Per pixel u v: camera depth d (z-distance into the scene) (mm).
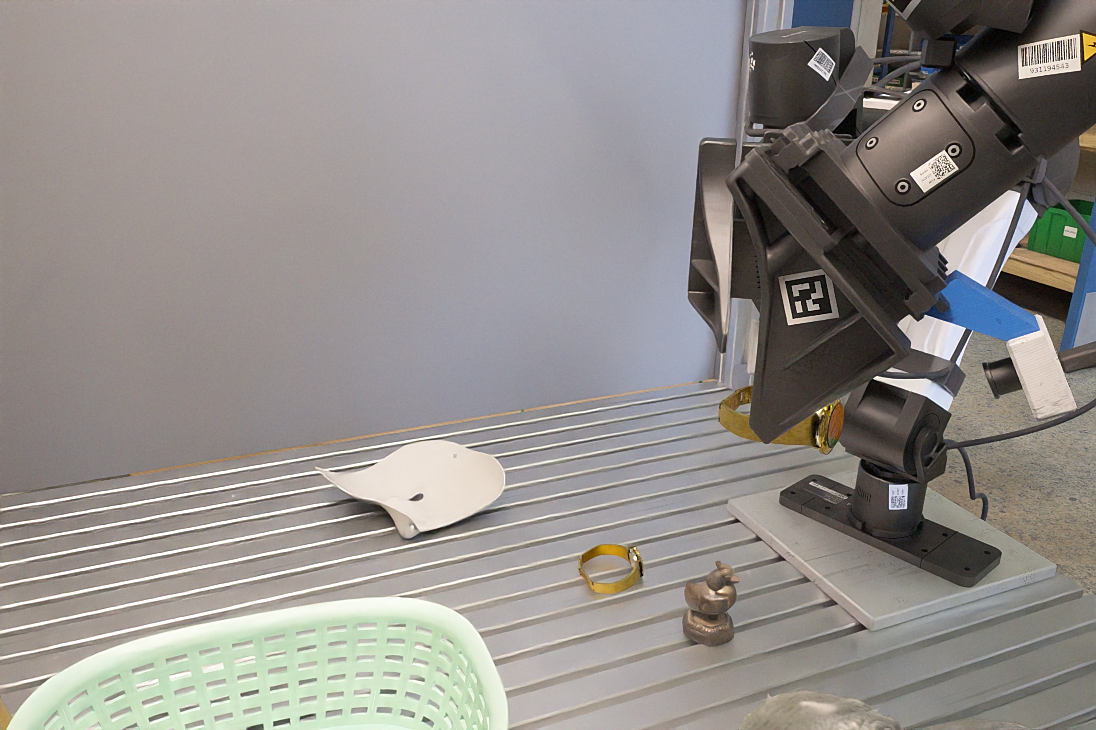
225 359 1003
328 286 1019
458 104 1005
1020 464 2634
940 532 866
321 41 928
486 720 574
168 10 866
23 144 858
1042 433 2828
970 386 3174
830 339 384
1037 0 342
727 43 1107
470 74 999
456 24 975
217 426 1025
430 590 816
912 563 832
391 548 874
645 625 781
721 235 521
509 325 1125
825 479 960
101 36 853
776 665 724
